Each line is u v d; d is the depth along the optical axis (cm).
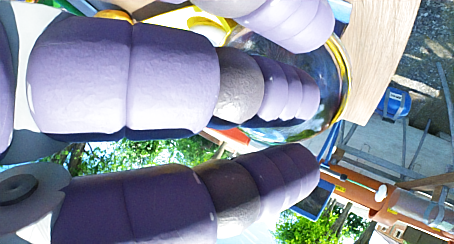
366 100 18.8
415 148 91.2
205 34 20.6
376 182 76.6
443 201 34.0
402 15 7.2
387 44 10.3
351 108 22.6
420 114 86.0
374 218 69.7
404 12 6.9
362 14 9.6
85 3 27.8
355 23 10.8
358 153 83.1
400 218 58.4
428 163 82.6
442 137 76.4
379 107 94.8
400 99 81.4
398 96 82.8
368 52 12.5
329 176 89.3
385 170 104.0
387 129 107.6
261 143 90.2
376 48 11.5
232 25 17.5
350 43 13.0
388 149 107.5
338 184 84.9
